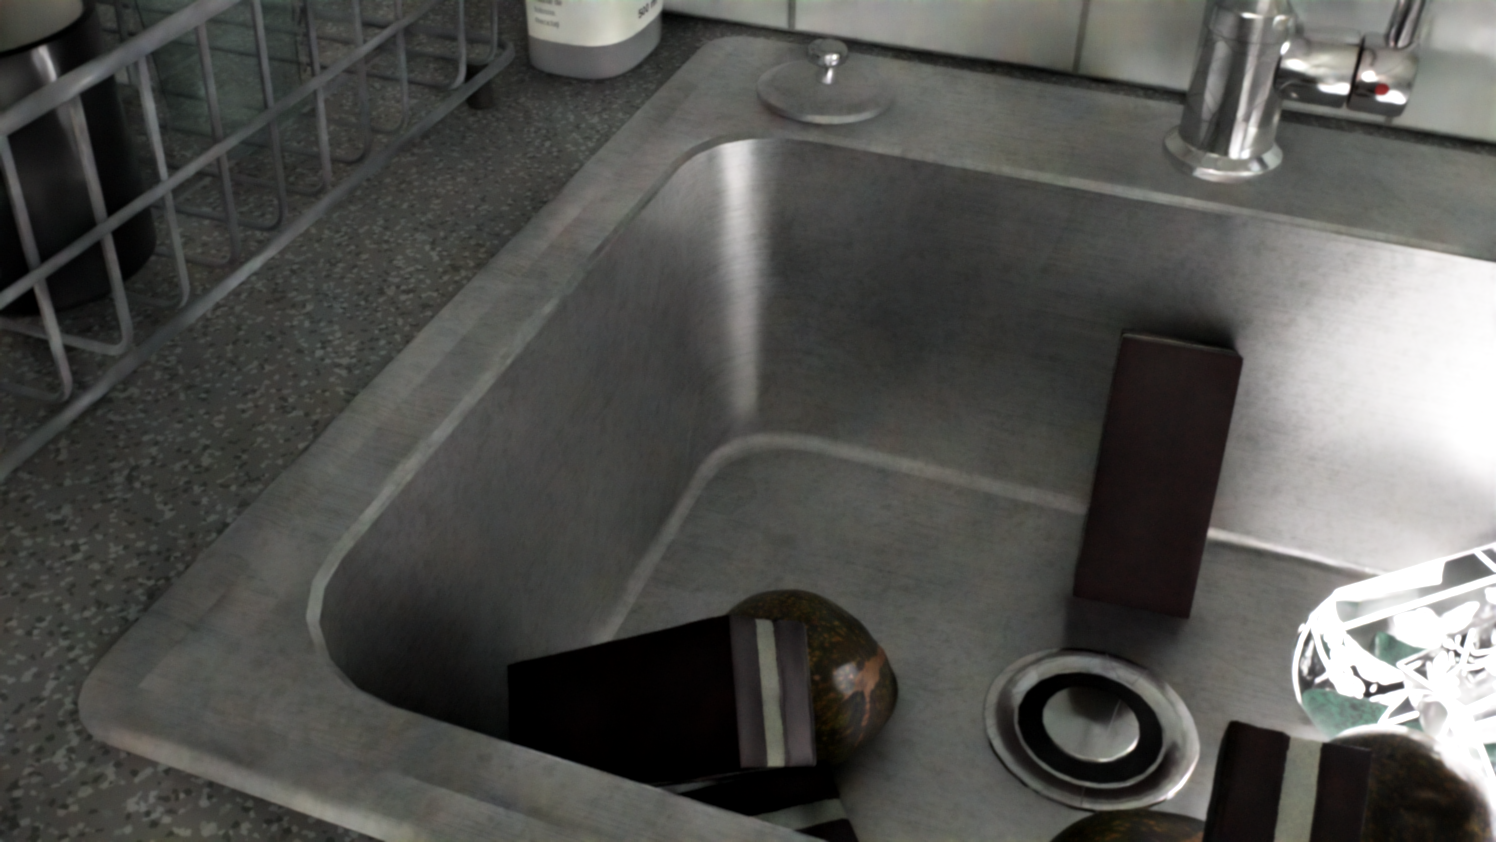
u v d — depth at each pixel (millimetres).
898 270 683
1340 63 594
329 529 440
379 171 633
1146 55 702
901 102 691
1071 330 668
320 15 721
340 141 656
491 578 532
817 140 663
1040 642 642
